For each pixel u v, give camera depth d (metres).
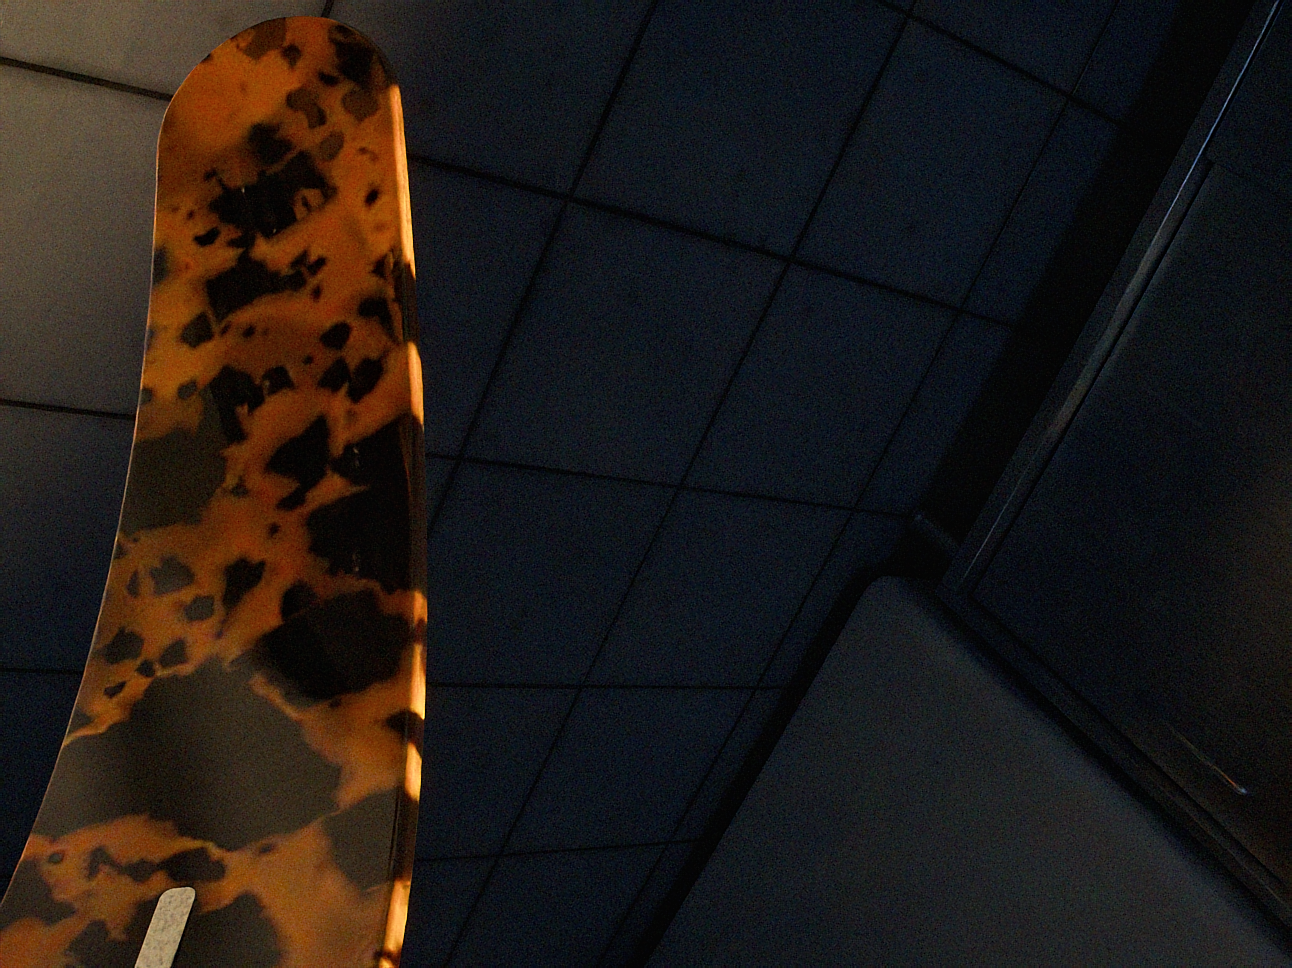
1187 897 1.419
